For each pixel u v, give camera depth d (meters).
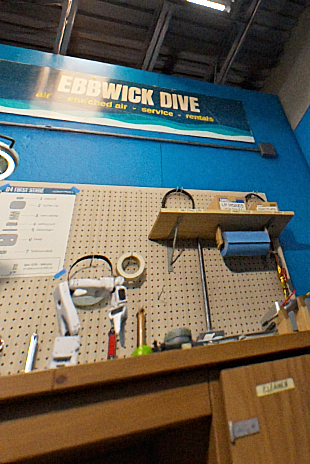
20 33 2.755
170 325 1.469
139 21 2.972
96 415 0.791
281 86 3.349
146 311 1.474
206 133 2.505
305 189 2.471
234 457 0.813
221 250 1.750
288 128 2.969
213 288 1.658
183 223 1.721
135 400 0.836
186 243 1.779
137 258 1.582
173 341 0.983
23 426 0.736
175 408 0.854
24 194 1.648
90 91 2.378
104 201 1.780
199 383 0.910
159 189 1.964
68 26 2.487
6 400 0.743
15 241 1.482
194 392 0.892
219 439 0.842
